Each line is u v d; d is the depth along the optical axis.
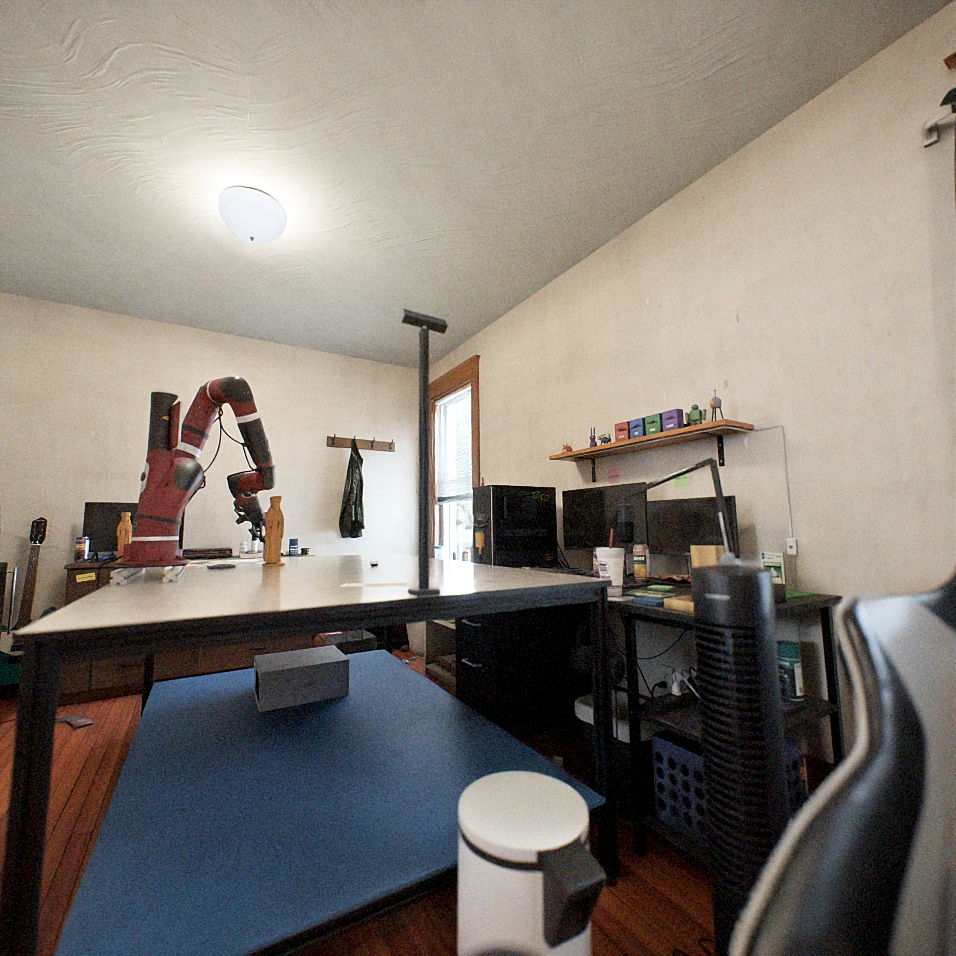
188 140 1.835
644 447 2.192
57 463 3.031
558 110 1.721
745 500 1.824
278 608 0.919
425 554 1.108
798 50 1.513
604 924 1.142
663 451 2.156
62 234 2.405
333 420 4.009
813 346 1.646
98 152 1.888
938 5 1.386
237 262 2.672
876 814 0.413
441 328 1.193
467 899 0.846
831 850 0.384
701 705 0.935
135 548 1.528
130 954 0.821
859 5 1.383
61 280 2.843
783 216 1.753
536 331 3.027
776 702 0.833
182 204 2.194
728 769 0.880
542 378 2.950
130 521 2.878
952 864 0.418
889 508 1.444
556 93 1.653
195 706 1.982
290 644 3.223
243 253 2.586
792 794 1.322
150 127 1.774
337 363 4.078
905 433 1.420
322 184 2.077
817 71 1.584
